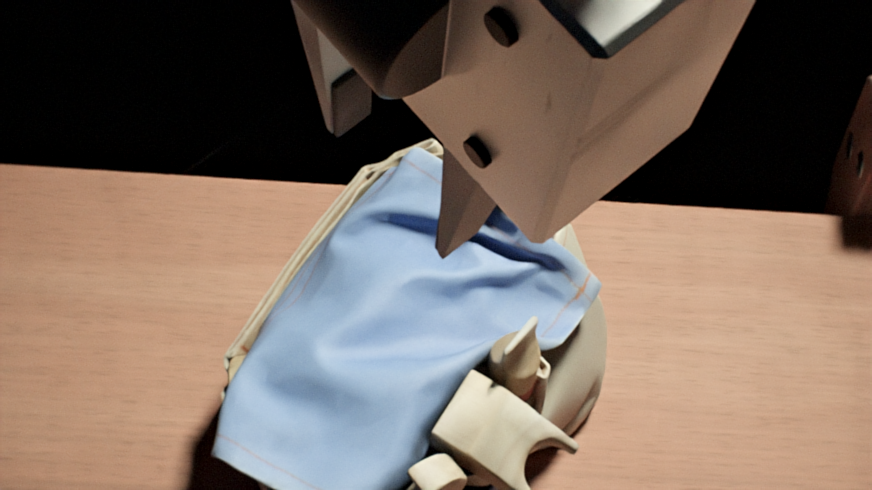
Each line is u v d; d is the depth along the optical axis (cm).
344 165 203.4
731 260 77.0
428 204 65.0
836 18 213.8
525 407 60.4
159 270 76.9
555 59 21.9
